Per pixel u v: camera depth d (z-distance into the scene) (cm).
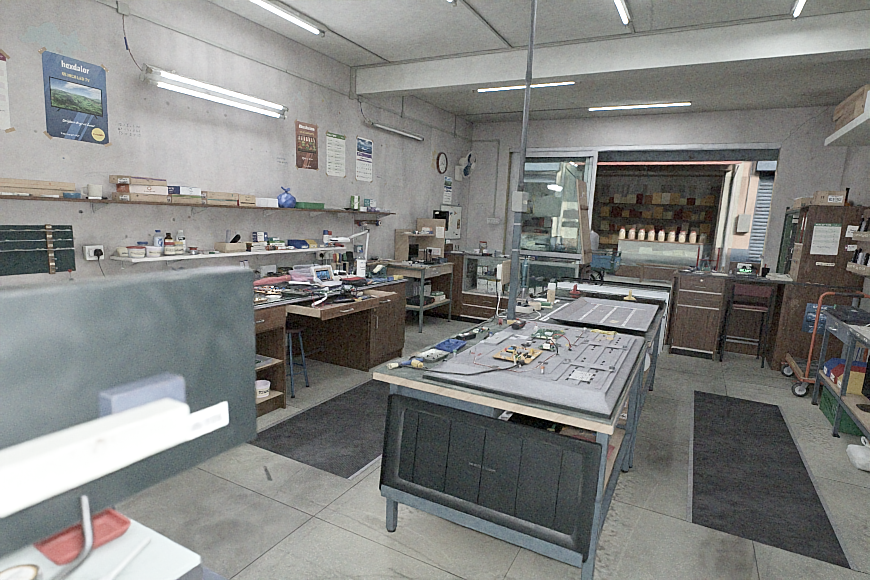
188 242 370.0
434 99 637.2
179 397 56.9
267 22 397.8
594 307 357.5
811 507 255.1
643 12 346.5
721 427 352.3
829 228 466.5
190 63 354.4
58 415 48.6
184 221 365.0
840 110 419.7
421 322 589.1
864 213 434.7
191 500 237.0
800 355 490.1
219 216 391.2
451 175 741.7
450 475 198.0
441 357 218.7
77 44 290.8
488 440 190.3
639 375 271.7
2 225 269.2
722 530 232.4
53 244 291.7
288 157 448.2
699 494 262.8
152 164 338.8
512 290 307.6
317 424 326.8
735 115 620.8
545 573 199.0
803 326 485.7
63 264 297.6
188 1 347.5
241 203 387.5
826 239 468.7
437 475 200.7
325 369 440.4
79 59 292.7
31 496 41.6
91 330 50.3
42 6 273.8
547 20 368.1
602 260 885.1
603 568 203.4
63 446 43.8
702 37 370.7
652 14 349.2
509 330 261.7
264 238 420.5
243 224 412.8
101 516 86.1
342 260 526.7
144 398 53.1
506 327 289.7
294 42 438.2
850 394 345.5
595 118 698.5
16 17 264.3
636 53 392.7
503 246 793.1
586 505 172.0
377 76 506.2
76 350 49.3
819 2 319.3
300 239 466.8
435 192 703.6
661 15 350.1
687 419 364.4
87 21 294.0
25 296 45.0
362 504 240.1
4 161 267.1
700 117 638.8
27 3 267.7
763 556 215.5
